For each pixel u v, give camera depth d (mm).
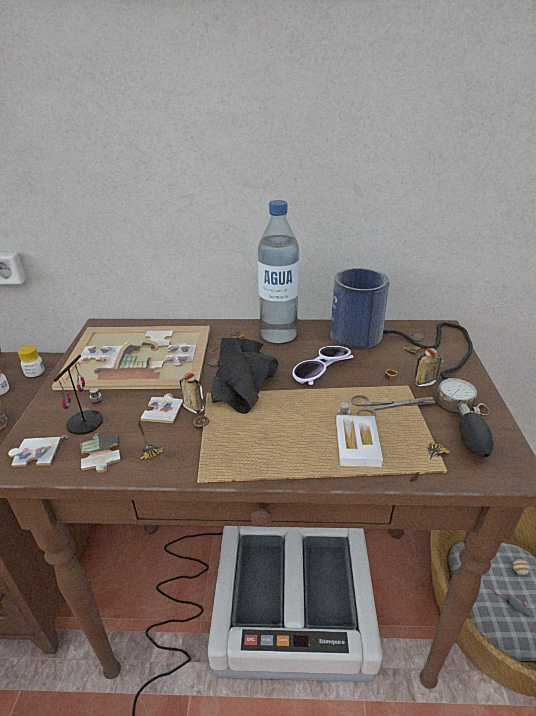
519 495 680
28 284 1100
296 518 785
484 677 1133
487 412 825
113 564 1386
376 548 1417
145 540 1450
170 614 1265
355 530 1313
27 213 1005
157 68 849
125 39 826
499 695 1102
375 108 874
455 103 865
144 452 757
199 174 950
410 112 876
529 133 889
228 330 1061
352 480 705
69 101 883
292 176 946
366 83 852
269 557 1311
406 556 1395
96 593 1315
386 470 714
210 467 724
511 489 687
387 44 818
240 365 835
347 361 956
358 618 1127
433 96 860
